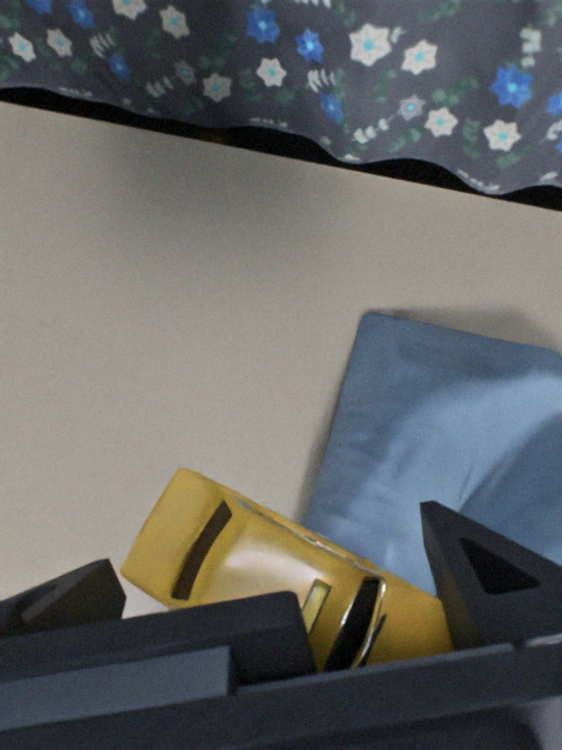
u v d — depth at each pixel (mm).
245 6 359
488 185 396
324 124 409
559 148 377
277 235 383
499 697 66
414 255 373
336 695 70
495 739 65
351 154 411
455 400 271
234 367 330
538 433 287
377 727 66
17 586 270
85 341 340
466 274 365
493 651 79
